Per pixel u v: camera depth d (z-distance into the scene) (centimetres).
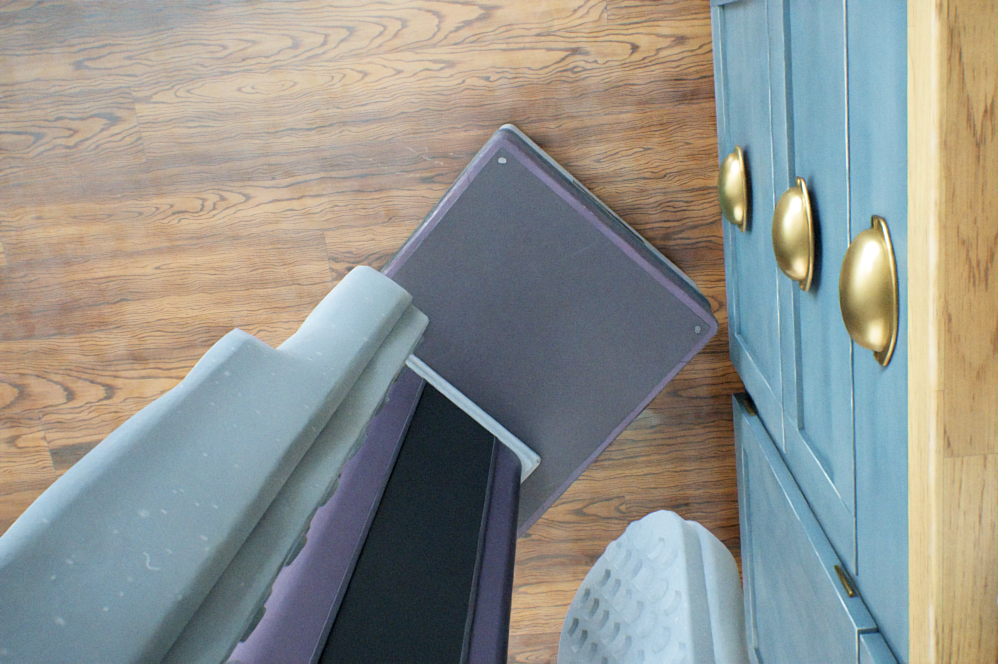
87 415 154.8
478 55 135.5
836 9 68.5
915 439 54.0
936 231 48.4
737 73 111.8
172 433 6.5
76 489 5.6
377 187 141.6
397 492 92.8
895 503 66.3
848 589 85.3
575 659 11.2
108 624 5.0
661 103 136.0
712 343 145.6
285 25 135.8
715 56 121.4
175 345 150.5
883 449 67.8
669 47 133.8
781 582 116.8
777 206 84.2
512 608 160.7
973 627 54.6
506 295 119.9
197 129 140.6
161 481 6.1
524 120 137.7
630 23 133.1
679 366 121.4
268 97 138.7
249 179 142.3
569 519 155.4
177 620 5.3
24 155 143.2
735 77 113.3
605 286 118.9
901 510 65.2
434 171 140.5
